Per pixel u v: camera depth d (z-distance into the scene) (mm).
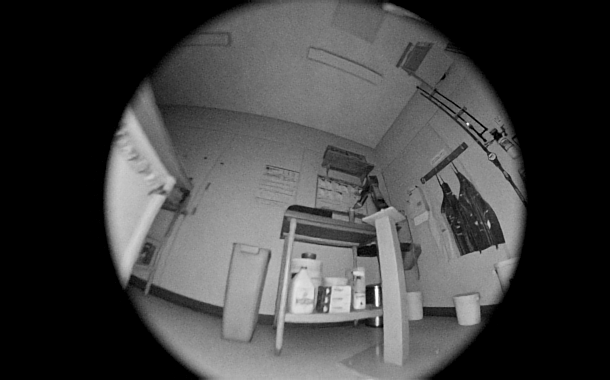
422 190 1639
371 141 2875
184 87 1782
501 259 618
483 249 768
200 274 1006
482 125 839
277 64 1700
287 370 402
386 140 2631
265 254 878
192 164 1534
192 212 1227
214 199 1415
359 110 2319
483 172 885
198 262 1051
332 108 2342
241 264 796
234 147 1892
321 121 2588
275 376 349
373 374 354
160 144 457
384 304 603
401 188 2054
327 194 1912
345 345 688
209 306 895
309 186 1910
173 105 2039
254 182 1690
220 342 510
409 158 1959
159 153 502
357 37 1308
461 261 962
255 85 1979
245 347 535
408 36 1143
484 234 760
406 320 523
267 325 965
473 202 921
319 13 1072
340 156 2020
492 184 794
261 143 2090
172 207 1084
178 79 1620
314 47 1484
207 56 1425
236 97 2136
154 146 461
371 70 1692
